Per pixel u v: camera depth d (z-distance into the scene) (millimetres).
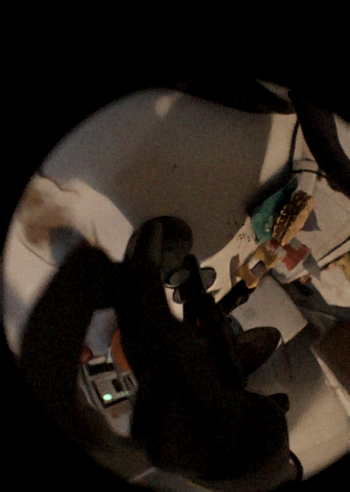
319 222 133
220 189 65
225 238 130
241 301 212
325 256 186
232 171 52
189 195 58
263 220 125
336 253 135
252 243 192
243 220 119
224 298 397
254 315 786
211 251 135
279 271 710
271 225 133
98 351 101
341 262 152
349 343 174
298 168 58
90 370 376
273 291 735
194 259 84
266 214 114
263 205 90
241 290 405
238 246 167
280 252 224
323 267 243
